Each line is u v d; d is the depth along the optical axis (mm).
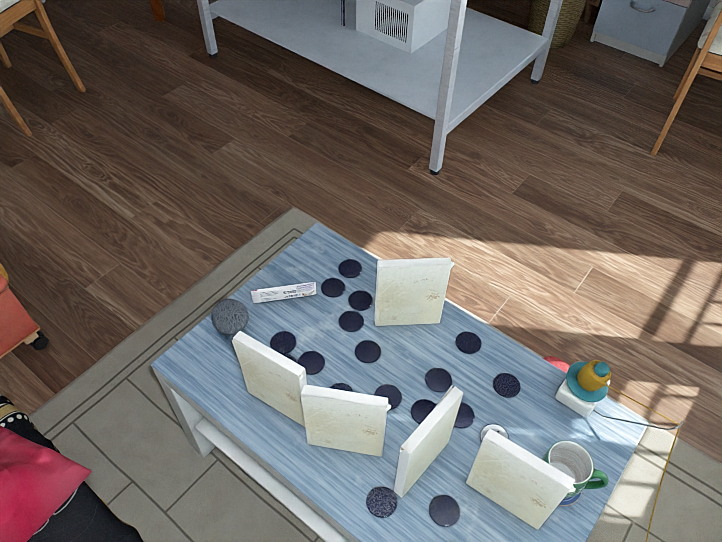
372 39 2573
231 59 2882
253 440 1197
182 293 1988
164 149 2457
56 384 1777
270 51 2930
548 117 2619
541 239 2164
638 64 2891
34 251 2103
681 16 2672
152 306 1959
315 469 1162
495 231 2186
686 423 1719
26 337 1756
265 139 2505
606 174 2388
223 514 1542
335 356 1322
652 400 1764
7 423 1273
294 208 2244
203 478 1600
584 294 2008
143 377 1789
